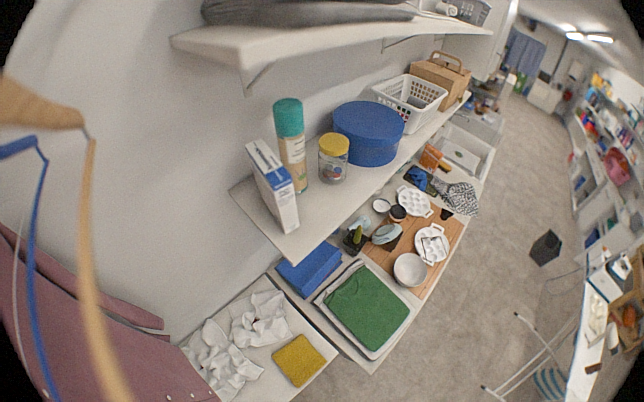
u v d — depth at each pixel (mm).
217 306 762
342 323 736
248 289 841
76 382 88
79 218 87
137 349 272
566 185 2608
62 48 109
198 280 594
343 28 170
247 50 124
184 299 583
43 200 167
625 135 1319
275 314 770
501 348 1287
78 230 81
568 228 2036
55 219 195
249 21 182
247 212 469
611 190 1354
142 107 261
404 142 646
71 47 121
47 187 169
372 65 653
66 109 101
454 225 1059
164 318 544
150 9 183
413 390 1179
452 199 1132
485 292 1633
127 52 196
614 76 1688
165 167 350
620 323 783
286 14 146
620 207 1141
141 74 232
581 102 3446
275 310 776
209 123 377
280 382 618
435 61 842
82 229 83
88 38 136
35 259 128
